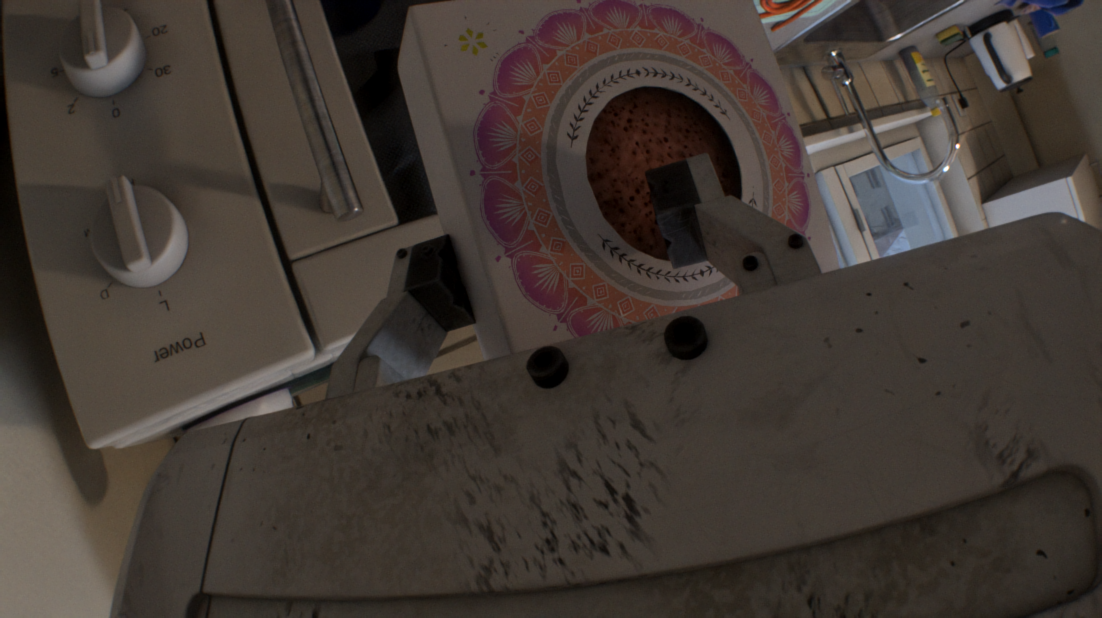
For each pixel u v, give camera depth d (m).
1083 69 1.746
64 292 0.172
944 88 1.592
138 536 0.089
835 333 0.070
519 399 0.082
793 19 0.780
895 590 0.052
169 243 0.180
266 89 0.226
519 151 0.113
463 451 0.080
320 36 0.242
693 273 0.128
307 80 0.194
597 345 0.083
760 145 0.138
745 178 0.135
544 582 0.064
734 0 0.139
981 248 0.068
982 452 0.054
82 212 0.179
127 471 0.333
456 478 0.077
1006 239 0.068
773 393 0.068
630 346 0.081
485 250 0.109
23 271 0.259
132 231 0.164
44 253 0.169
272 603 0.077
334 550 0.077
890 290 0.070
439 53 0.107
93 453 0.285
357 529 0.078
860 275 0.074
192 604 0.080
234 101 0.244
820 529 0.057
